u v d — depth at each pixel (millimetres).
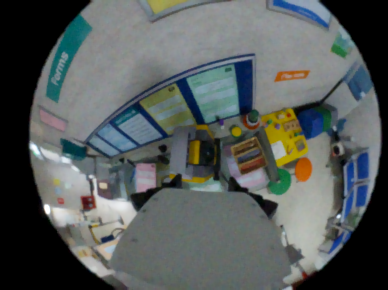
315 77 421
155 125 567
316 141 1065
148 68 299
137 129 564
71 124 304
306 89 579
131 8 74
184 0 105
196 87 423
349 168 403
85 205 1362
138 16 111
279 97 672
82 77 166
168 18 153
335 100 535
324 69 315
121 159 723
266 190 1126
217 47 285
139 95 397
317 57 248
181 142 257
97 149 651
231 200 76
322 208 685
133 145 687
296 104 840
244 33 230
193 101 482
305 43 201
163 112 503
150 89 389
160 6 105
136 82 335
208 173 338
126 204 1536
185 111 523
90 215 1783
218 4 129
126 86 330
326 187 784
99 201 1782
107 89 293
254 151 510
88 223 1017
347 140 596
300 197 932
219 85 428
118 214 1495
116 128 519
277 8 95
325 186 799
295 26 141
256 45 277
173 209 58
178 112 521
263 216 52
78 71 132
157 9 112
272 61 351
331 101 612
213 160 312
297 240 647
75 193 1213
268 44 265
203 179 274
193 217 51
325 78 403
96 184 1977
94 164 836
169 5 111
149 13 112
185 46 261
